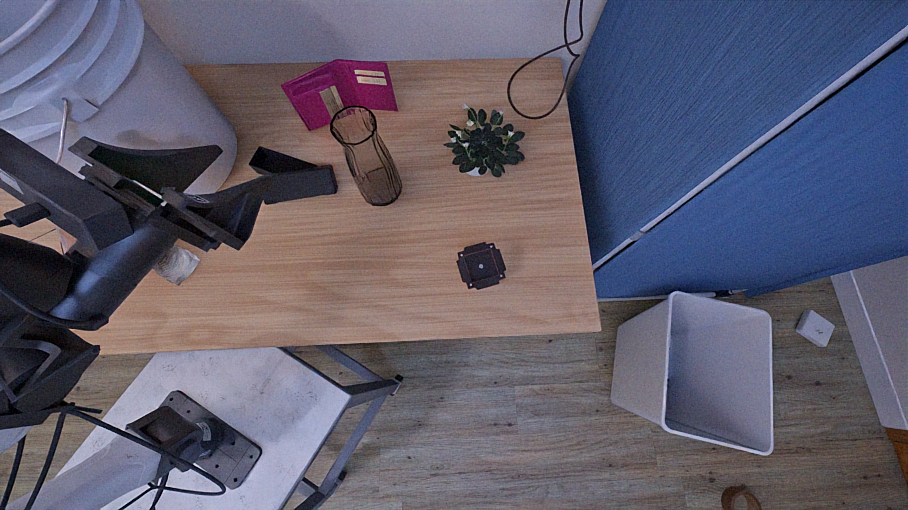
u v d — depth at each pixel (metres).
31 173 0.267
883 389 1.313
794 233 0.708
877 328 1.333
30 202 0.273
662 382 0.947
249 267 0.692
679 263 0.890
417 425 1.293
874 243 0.782
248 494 0.643
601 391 1.339
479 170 0.706
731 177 0.474
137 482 0.507
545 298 0.687
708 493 1.250
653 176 0.604
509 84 0.819
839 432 1.315
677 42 0.524
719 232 0.683
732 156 0.429
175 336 0.653
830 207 0.584
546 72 0.840
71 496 0.436
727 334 1.125
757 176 0.474
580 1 0.681
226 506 0.637
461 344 1.377
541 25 0.804
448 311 0.676
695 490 1.252
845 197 0.550
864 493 1.260
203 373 0.700
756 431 0.949
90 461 0.474
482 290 0.689
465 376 1.344
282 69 0.827
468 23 0.791
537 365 1.361
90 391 1.303
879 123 0.374
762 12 0.379
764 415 0.938
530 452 1.275
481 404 1.317
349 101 0.776
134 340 0.650
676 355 1.342
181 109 0.599
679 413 1.252
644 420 1.313
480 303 0.682
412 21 0.780
